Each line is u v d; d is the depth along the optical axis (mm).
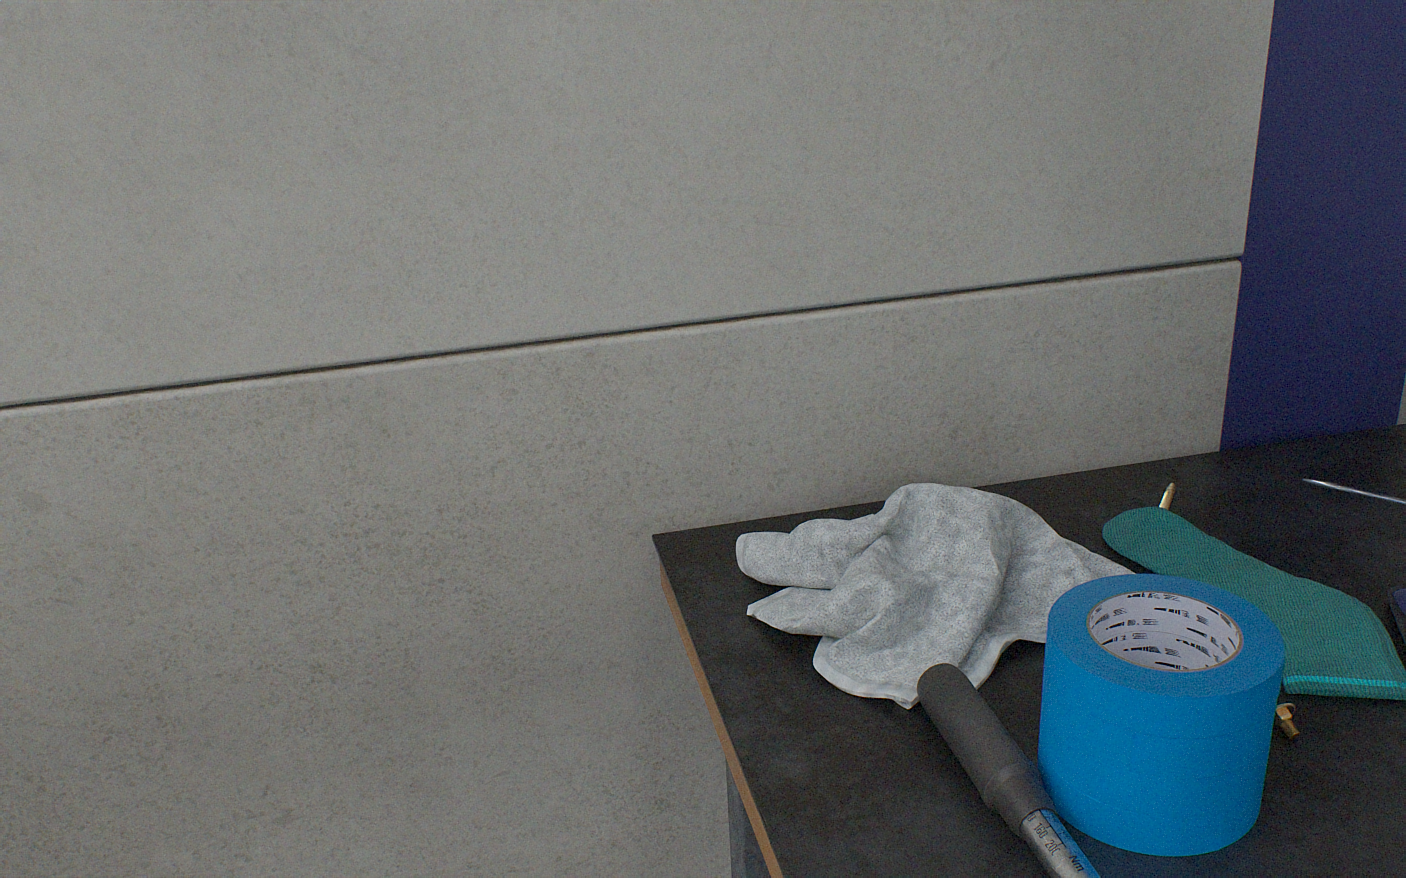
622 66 974
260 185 954
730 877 1304
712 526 1082
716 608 969
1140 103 1070
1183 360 1175
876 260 1076
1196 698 677
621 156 1000
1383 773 772
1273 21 1064
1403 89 1112
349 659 1121
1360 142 1124
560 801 1225
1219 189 1115
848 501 1161
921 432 1149
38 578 1036
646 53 974
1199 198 1115
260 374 1011
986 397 1148
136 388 995
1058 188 1085
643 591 1154
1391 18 1084
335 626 1106
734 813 1137
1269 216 1134
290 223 969
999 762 747
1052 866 691
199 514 1043
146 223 948
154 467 1020
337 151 956
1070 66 1045
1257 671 693
